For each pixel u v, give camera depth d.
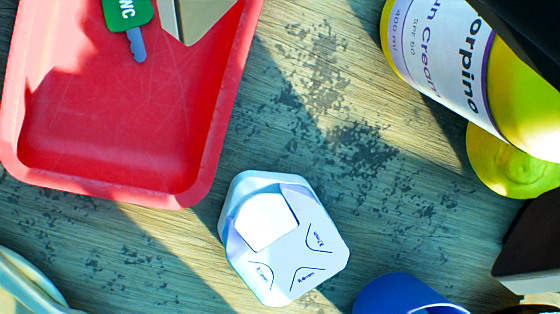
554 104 0.183
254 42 0.278
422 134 0.329
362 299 0.348
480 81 0.203
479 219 0.367
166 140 0.278
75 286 0.293
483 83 0.201
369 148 0.321
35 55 0.231
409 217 0.348
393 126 0.321
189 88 0.272
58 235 0.279
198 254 0.311
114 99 0.262
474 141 0.293
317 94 0.299
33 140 0.250
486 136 0.284
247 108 0.290
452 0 0.228
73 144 0.261
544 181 0.279
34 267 0.271
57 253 0.282
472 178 0.353
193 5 0.098
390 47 0.281
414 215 0.349
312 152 0.311
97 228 0.286
